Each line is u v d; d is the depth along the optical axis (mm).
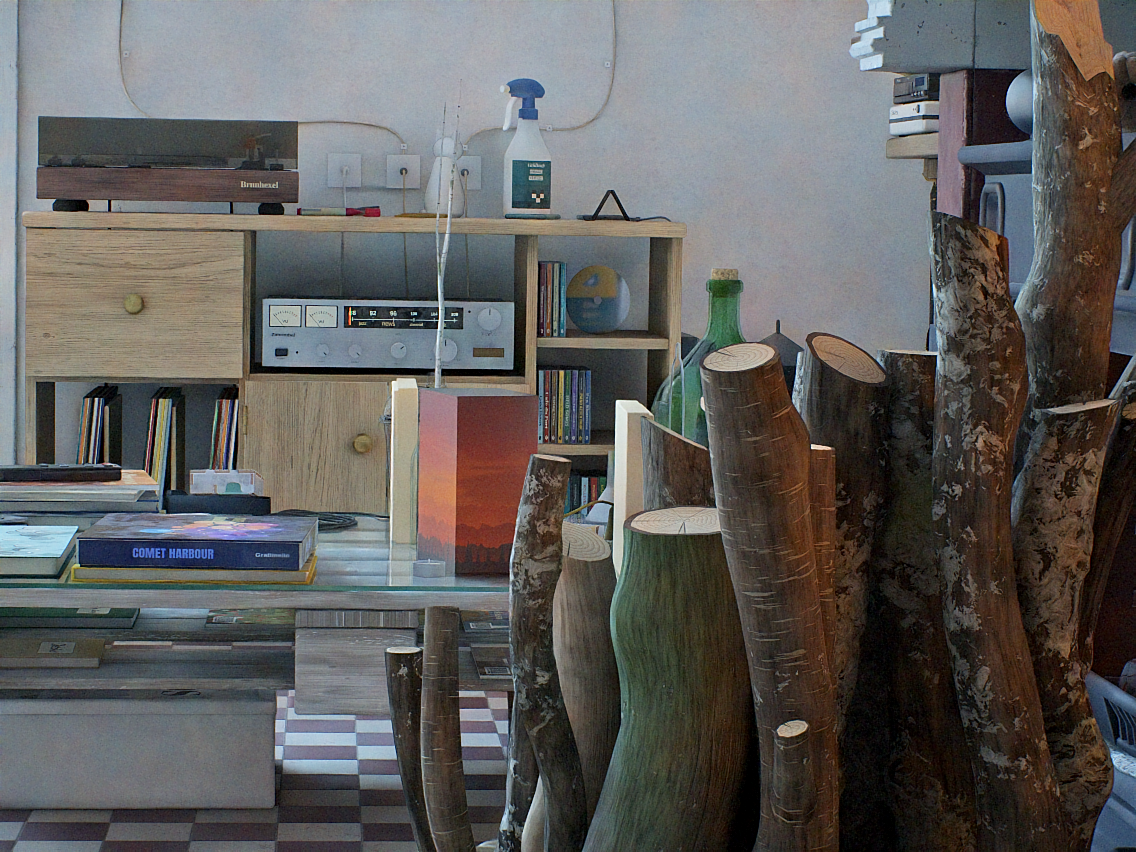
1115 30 3134
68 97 5197
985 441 1512
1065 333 1576
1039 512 1540
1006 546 1515
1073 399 1588
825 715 1448
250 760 3569
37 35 5184
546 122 5268
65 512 3829
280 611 3910
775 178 5309
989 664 1503
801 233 5321
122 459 5254
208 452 5266
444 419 3467
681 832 1497
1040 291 1576
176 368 4824
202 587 3306
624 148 5283
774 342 3407
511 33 5251
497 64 5253
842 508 1547
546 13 5253
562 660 1617
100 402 4845
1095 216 1567
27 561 3345
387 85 5240
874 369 1567
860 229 5329
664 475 1569
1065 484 1540
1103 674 2812
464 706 4335
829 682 1451
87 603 3294
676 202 5298
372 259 5262
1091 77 1569
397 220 4831
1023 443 1611
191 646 4866
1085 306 1571
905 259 5340
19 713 3530
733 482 1419
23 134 5196
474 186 5260
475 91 5254
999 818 1512
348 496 4863
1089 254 1567
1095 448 1544
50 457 5101
